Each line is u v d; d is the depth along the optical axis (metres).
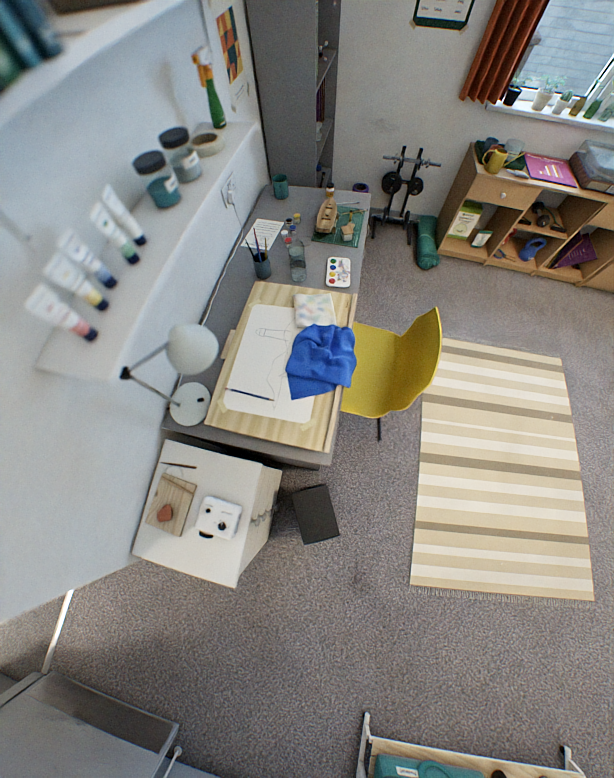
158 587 1.294
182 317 0.896
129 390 0.696
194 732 1.052
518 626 1.172
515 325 1.809
